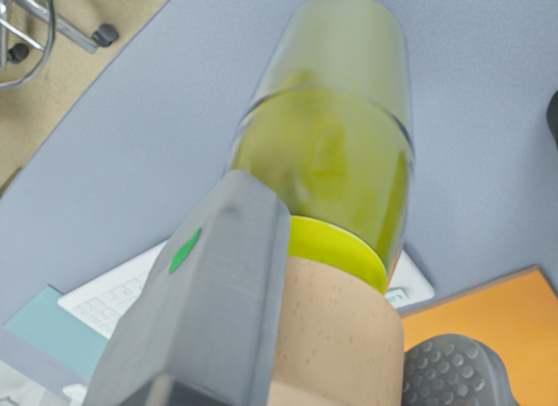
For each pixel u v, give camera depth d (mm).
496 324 361
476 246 310
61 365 700
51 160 341
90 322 507
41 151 336
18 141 1413
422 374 110
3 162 1511
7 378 1174
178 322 51
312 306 89
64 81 1192
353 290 95
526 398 447
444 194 283
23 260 471
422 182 281
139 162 323
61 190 366
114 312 475
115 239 400
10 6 909
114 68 266
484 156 254
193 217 86
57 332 591
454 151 258
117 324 86
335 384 81
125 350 66
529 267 311
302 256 106
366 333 91
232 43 239
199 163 312
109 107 290
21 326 613
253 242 65
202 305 53
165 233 378
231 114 276
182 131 294
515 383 427
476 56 211
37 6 888
